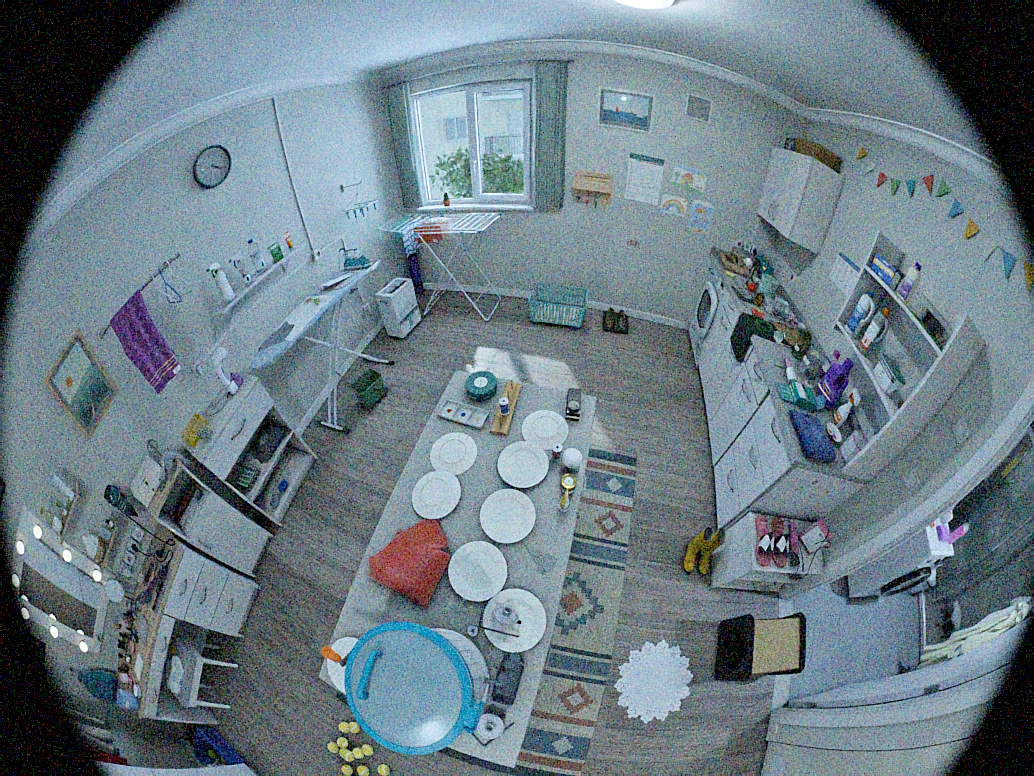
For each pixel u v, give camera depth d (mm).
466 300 3332
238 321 1403
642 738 1064
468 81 1624
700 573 1589
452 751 1045
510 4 638
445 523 906
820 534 1075
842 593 1313
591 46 1211
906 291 521
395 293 2565
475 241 2942
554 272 3021
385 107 1830
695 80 1197
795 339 1496
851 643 1059
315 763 843
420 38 952
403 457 2120
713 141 1555
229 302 1181
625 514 1858
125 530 632
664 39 847
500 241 2886
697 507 1863
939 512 415
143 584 656
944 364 356
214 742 603
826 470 972
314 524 1787
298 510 1839
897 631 914
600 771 969
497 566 822
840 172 876
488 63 1441
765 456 1287
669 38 809
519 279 3189
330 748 901
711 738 986
